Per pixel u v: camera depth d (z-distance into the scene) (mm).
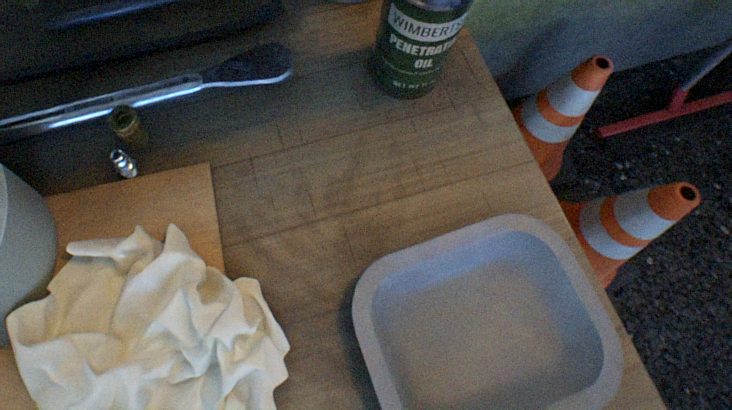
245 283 394
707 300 1193
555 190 1323
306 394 367
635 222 943
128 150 460
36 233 377
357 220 428
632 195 958
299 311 394
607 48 1312
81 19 515
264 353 348
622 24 1206
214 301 372
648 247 1252
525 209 431
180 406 348
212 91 467
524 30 1092
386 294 386
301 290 401
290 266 410
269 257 414
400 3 373
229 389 341
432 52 409
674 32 1343
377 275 378
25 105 483
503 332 382
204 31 511
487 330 383
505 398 357
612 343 356
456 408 357
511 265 404
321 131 468
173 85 454
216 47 513
